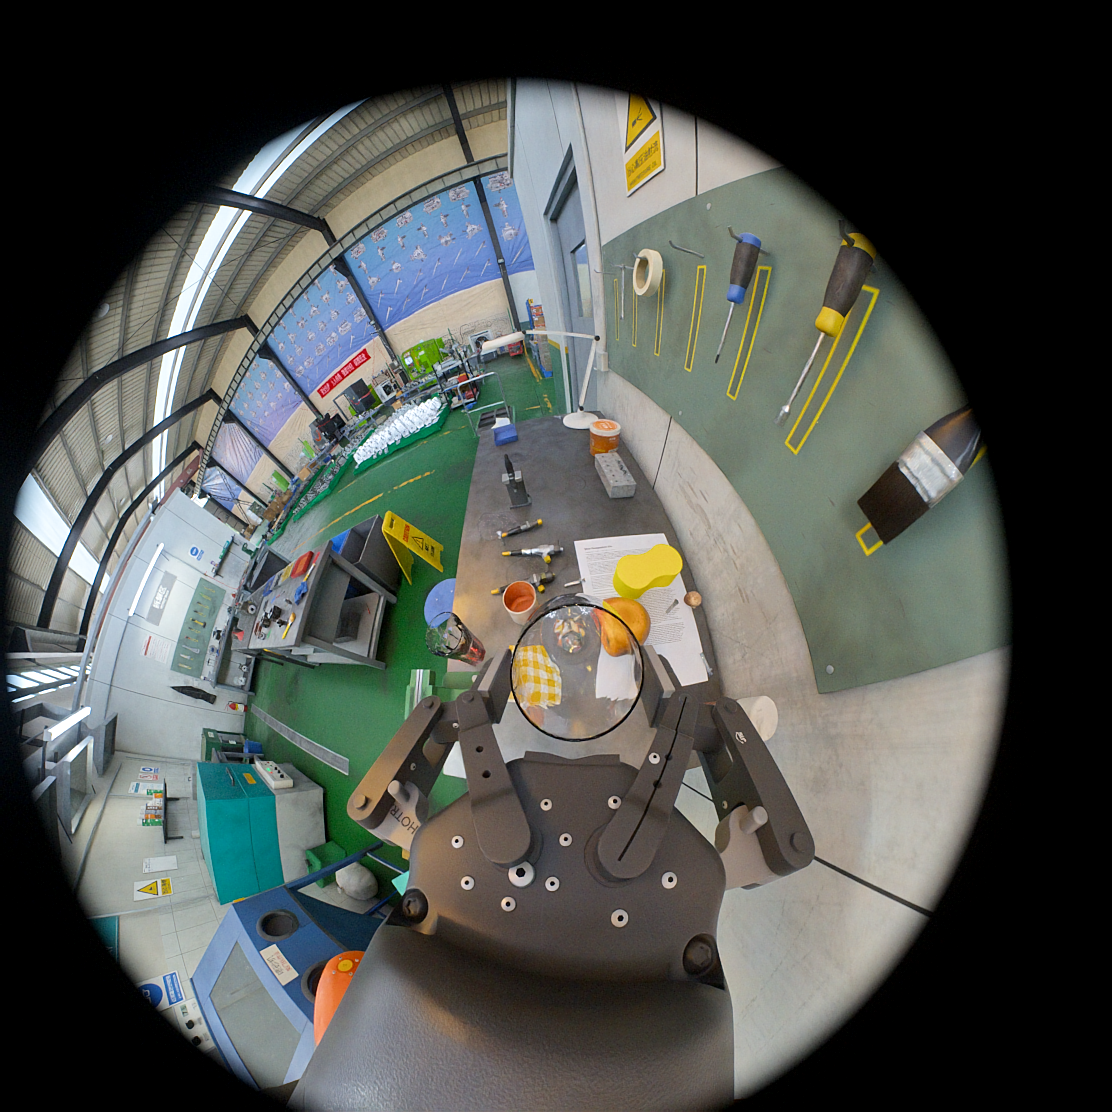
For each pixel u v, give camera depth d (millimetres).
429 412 3157
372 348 5065
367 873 968
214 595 1898
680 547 511
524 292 3746
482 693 96
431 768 77
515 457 840
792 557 161
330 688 1761
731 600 342
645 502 593
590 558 573
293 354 3627
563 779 53
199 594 1595
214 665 1775
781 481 147
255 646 1093
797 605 161
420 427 3243
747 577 284
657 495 613
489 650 559
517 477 571
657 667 84
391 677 1599
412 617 1744
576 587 556
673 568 440
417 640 1650
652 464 585
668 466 492
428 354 4668
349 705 1624
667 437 444
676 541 520
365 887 844
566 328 920
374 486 3075
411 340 5234
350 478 3866
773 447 138
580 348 955
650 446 558
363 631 1599
